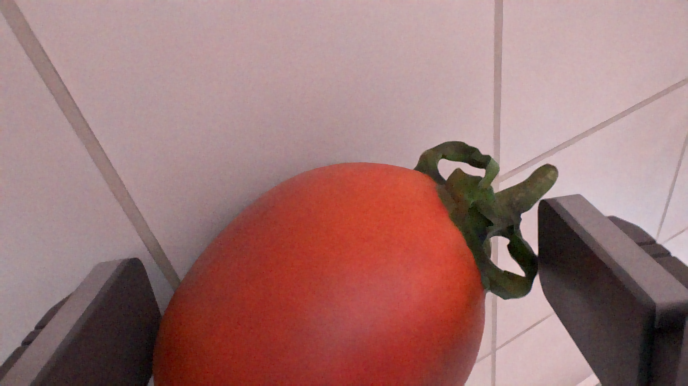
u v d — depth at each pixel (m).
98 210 0.109
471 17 0.129
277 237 0.087
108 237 0.113
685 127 0.210
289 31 0.108
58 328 0.081
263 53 0.108
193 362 0.084
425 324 0.084
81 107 0.097
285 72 0.113
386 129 0.135
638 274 0.071
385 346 0.081
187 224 0.121
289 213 0.090
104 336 0.086
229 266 0.089
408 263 0.085
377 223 0.088
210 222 0.124
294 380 0.079
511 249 0.106
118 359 0.089
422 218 0.091
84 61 0.093
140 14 0.093
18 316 0.113
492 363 0.239
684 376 0.053
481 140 0.155
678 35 0.175
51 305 0.115
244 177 0.122
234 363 0.081
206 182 0.118
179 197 0.116
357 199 0.090
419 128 0.140
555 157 0.178
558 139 0.173
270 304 0.082
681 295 0.066
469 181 0.095
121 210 0.111
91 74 0.095
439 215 0.095
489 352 0.232
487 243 0.123
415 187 0.096
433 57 0.130
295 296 0.081
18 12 0.085
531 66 0.149
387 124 0.134
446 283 0.088
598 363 0.083
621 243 0.079
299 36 0.110
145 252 0.120
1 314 0.111
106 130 0.101
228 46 0.104
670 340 0.065
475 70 0.139
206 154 0.114
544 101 0.160
